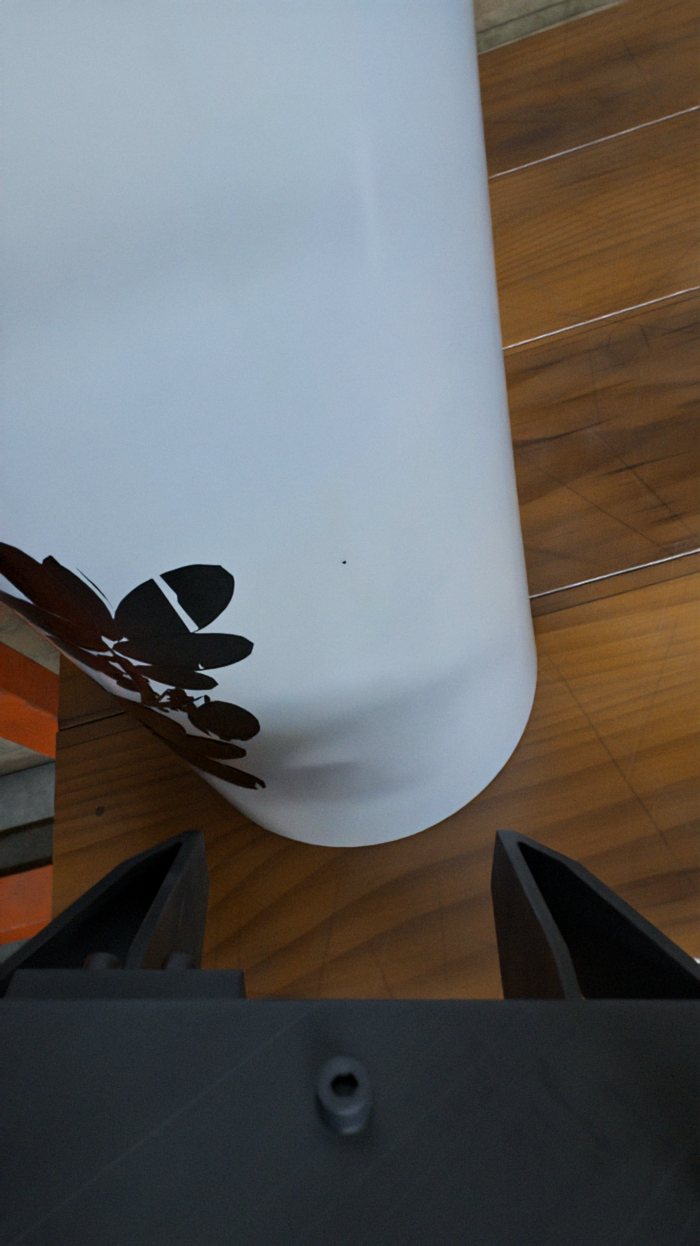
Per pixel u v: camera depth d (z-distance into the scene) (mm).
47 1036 69
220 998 72
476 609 170
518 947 121
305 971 228
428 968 221
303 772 188
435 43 86
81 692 298
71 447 92
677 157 373
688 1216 57
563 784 238
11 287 74
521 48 456
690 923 211
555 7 508
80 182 69
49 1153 61
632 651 254
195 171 72
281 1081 65
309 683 151
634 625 258
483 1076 66
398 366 106
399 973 222
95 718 291
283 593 126
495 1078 65
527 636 224
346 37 74
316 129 77
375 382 104
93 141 67
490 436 143
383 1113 63
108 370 84
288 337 91
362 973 224
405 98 85
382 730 178
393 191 89
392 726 178
